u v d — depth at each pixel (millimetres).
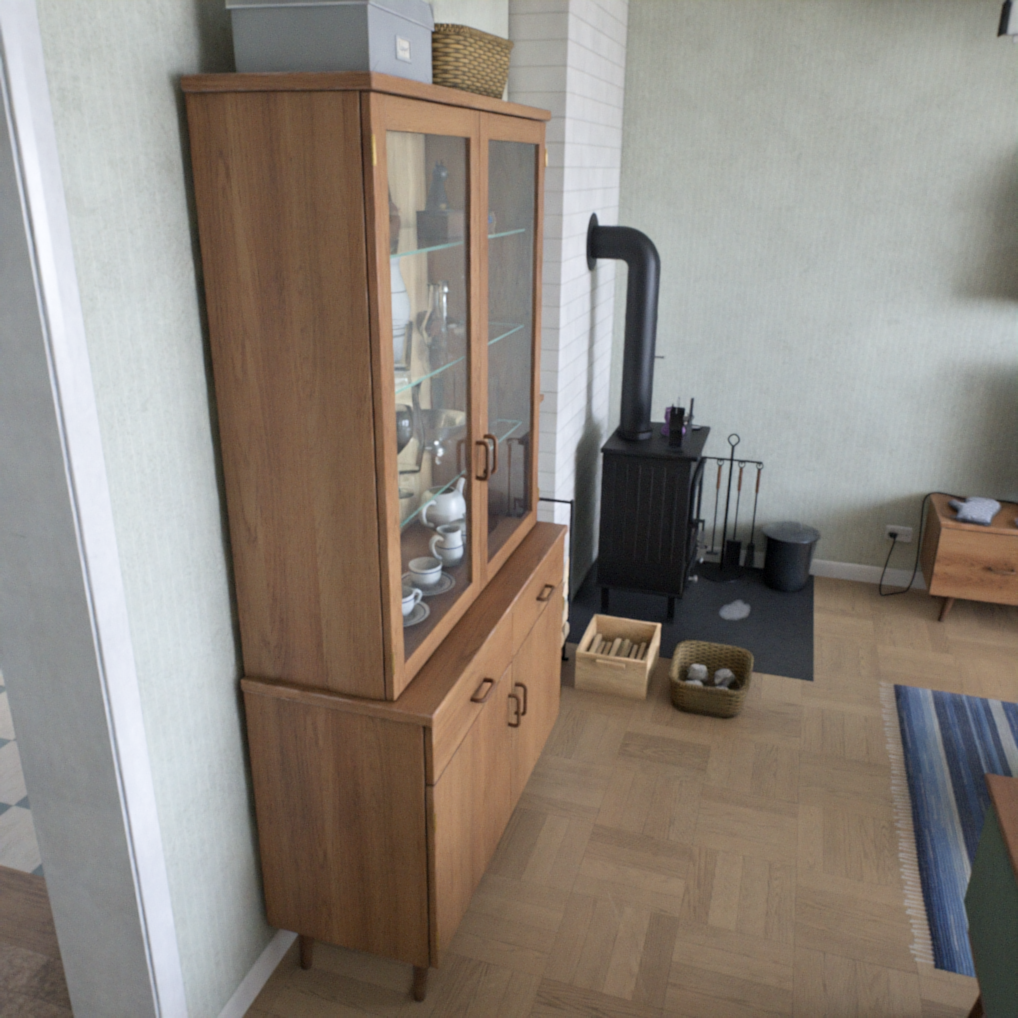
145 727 1556
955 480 3843
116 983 1688
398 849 1815
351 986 2049
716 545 4253
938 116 3435
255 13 1433
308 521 1633
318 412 1553
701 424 4088
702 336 3960
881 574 4060
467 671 1836
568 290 3213
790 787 2725
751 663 3167
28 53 1159
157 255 1451
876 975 2092
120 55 1327
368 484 1571
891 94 3457
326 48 1423
